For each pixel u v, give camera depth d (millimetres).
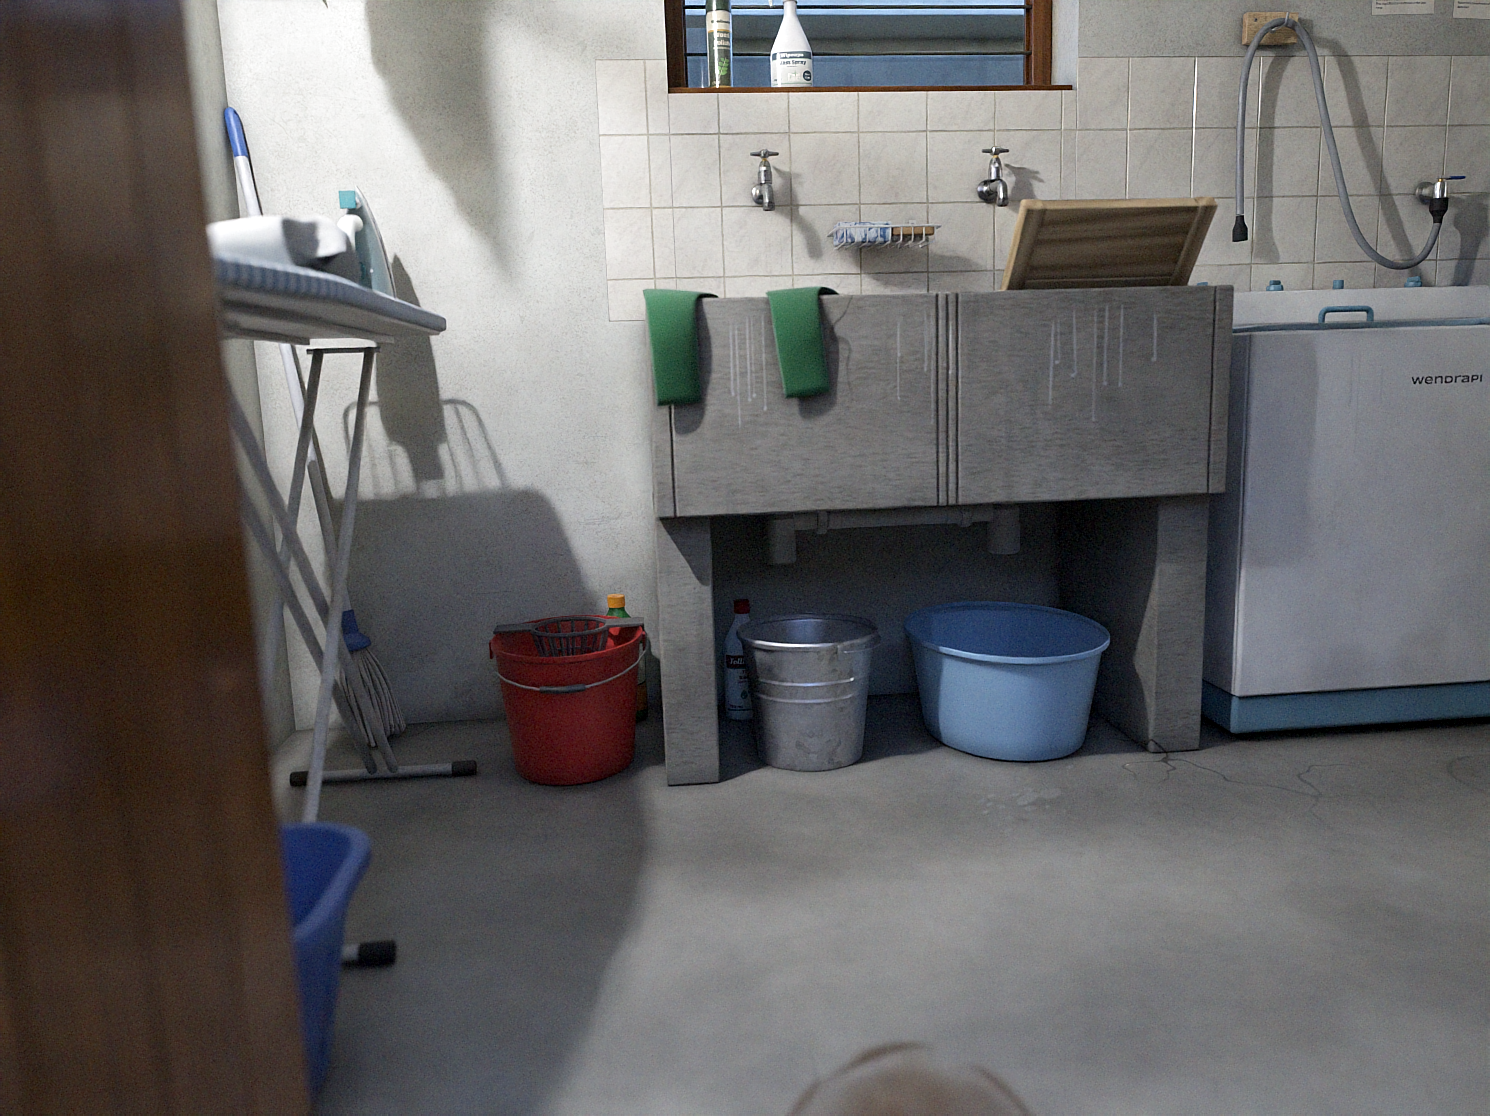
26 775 431
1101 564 2233
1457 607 2070
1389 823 1703
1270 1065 1122
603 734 1983
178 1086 549
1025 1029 1198
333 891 1069
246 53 2145
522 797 1937
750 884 1569
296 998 728
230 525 653
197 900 582
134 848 516
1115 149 2348
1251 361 1953
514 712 1989
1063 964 1327
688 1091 1111
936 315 1811
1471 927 1382
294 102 2169
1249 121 2368
